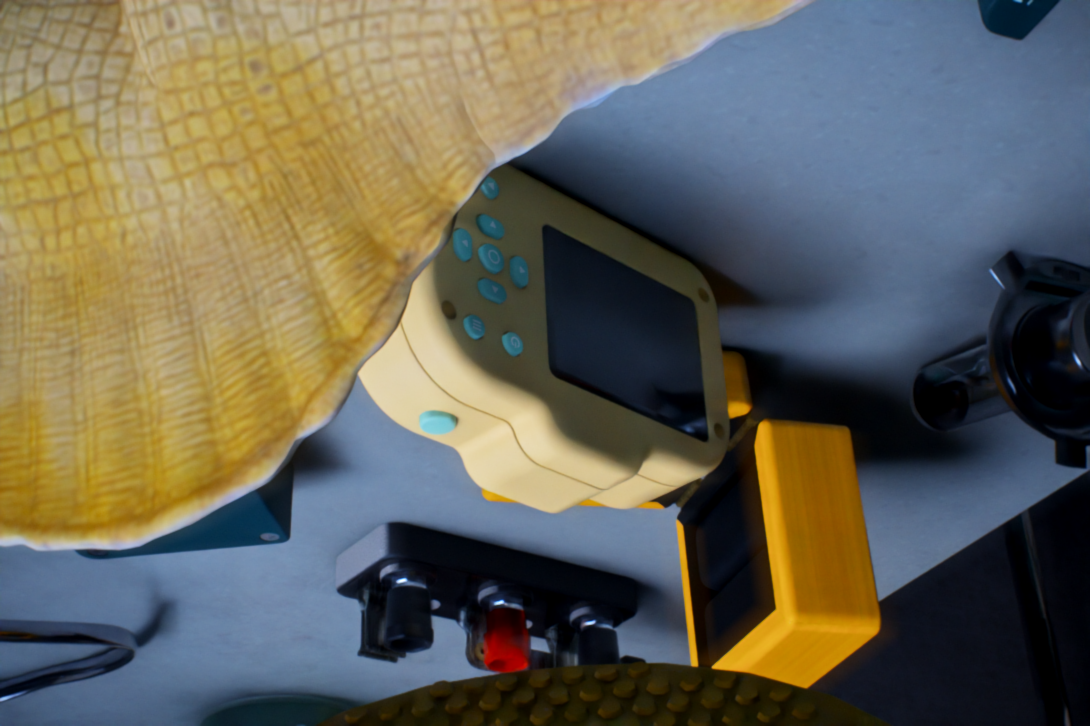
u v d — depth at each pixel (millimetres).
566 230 347
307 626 563
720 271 384
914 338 414
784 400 439
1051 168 355
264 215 182
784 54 319
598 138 339
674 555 525
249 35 179
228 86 180
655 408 345
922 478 484
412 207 177
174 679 601
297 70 180
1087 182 360
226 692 616
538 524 500
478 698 210
